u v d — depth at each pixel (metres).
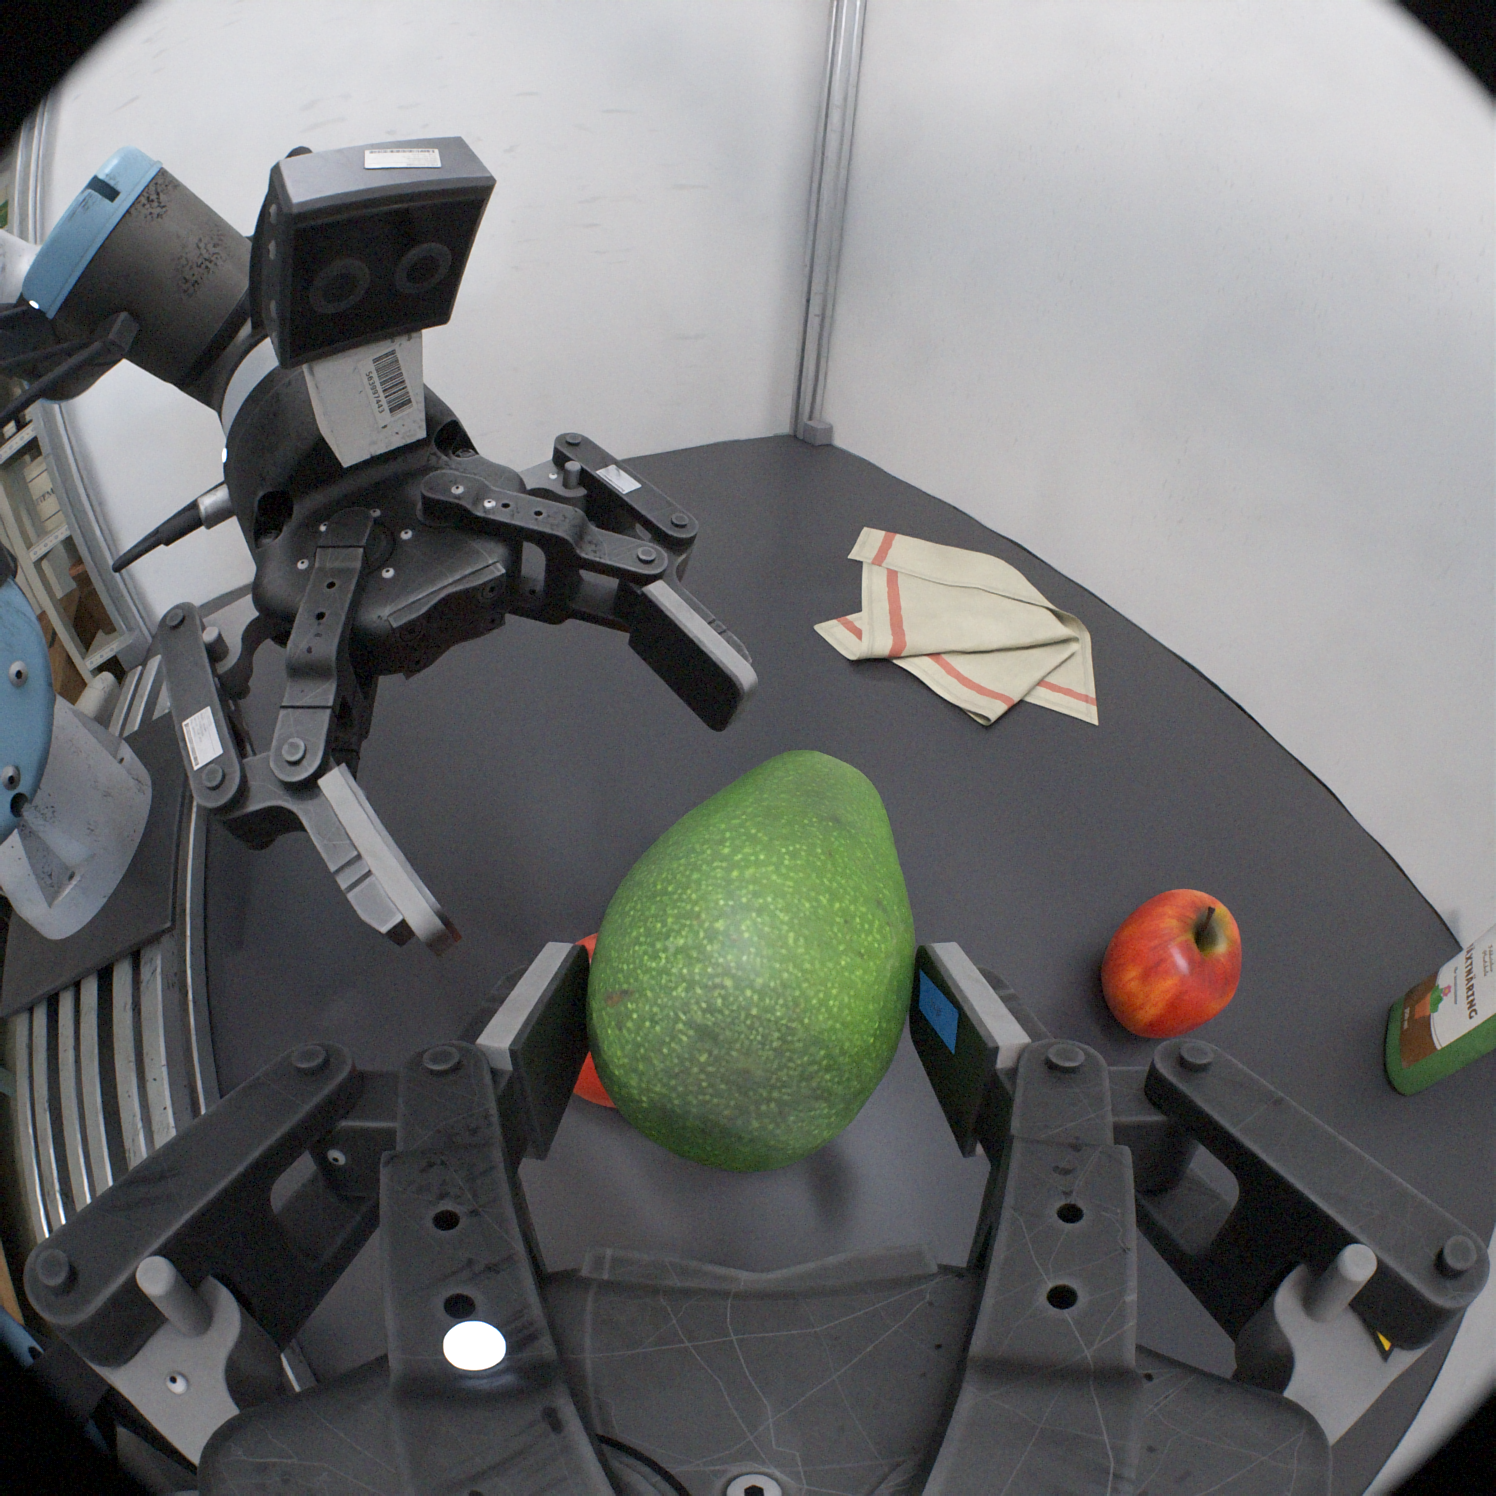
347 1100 0.051
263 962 0.201
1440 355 0.133
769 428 0.708
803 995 0.080
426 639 0.122
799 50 0.329
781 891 0.089
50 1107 0.079
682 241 0.469
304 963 0.206
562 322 0.472
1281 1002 0.218
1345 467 0.244
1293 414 0.263
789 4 0.273
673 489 0.563
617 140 0.352
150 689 0.267
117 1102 0.108
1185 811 0.311
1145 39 0.143
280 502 0.110
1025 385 0.449
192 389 0.116
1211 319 0.277
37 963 0.114
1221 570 0.371
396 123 0.229
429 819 0.271
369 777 0.285
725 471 0.606
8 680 0.060
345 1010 0.196
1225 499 0.342
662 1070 0.076
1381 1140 0.146
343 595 0.101
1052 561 0.515
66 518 0.223
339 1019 0.193
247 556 0.415
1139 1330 0.119
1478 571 0.173
